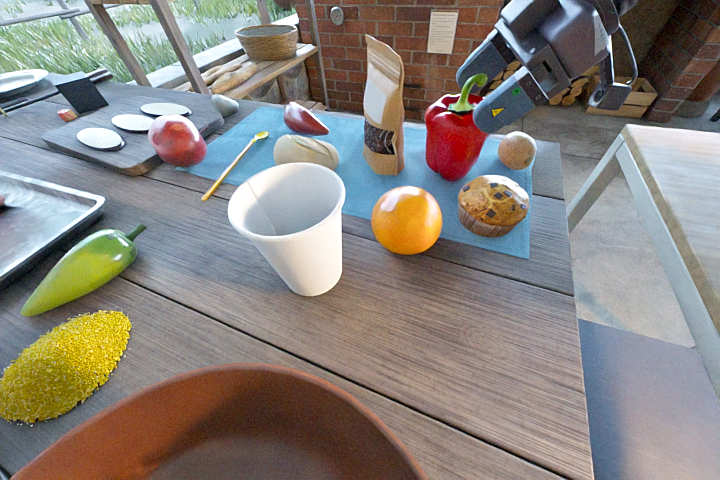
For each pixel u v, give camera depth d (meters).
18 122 0.586
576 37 0.221
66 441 0.133
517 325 0.239
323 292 0.269
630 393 0.625
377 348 0.232
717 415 0.590
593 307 1.022
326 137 0.473
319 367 0.232
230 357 0.233
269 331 0.247
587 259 1.164
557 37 0.223
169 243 0.326
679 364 0.659
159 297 0.277
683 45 1.707
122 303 0.274
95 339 0.237
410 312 0.252
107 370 0.229
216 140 0.486
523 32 0.245
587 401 0.619
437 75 1.796
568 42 0.224
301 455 0.165
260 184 0.234
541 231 0.308
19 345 0.251
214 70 1.320
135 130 0.478
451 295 0.261
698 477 0.528
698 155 0.390
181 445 0.163
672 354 0.675
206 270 0.296
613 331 0.719
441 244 0.303
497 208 0.279
